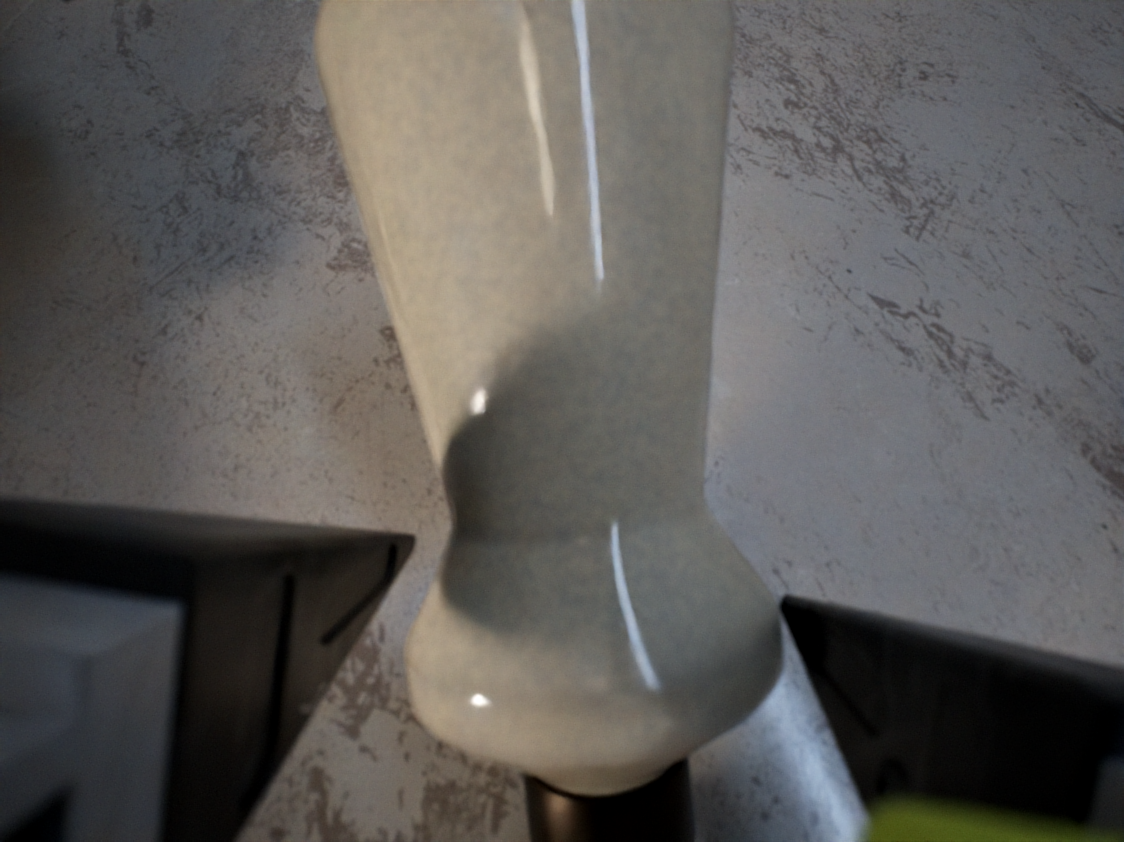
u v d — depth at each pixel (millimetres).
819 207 197
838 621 77
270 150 202
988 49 240
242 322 169
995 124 219
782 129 214
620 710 69
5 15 233
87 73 218
